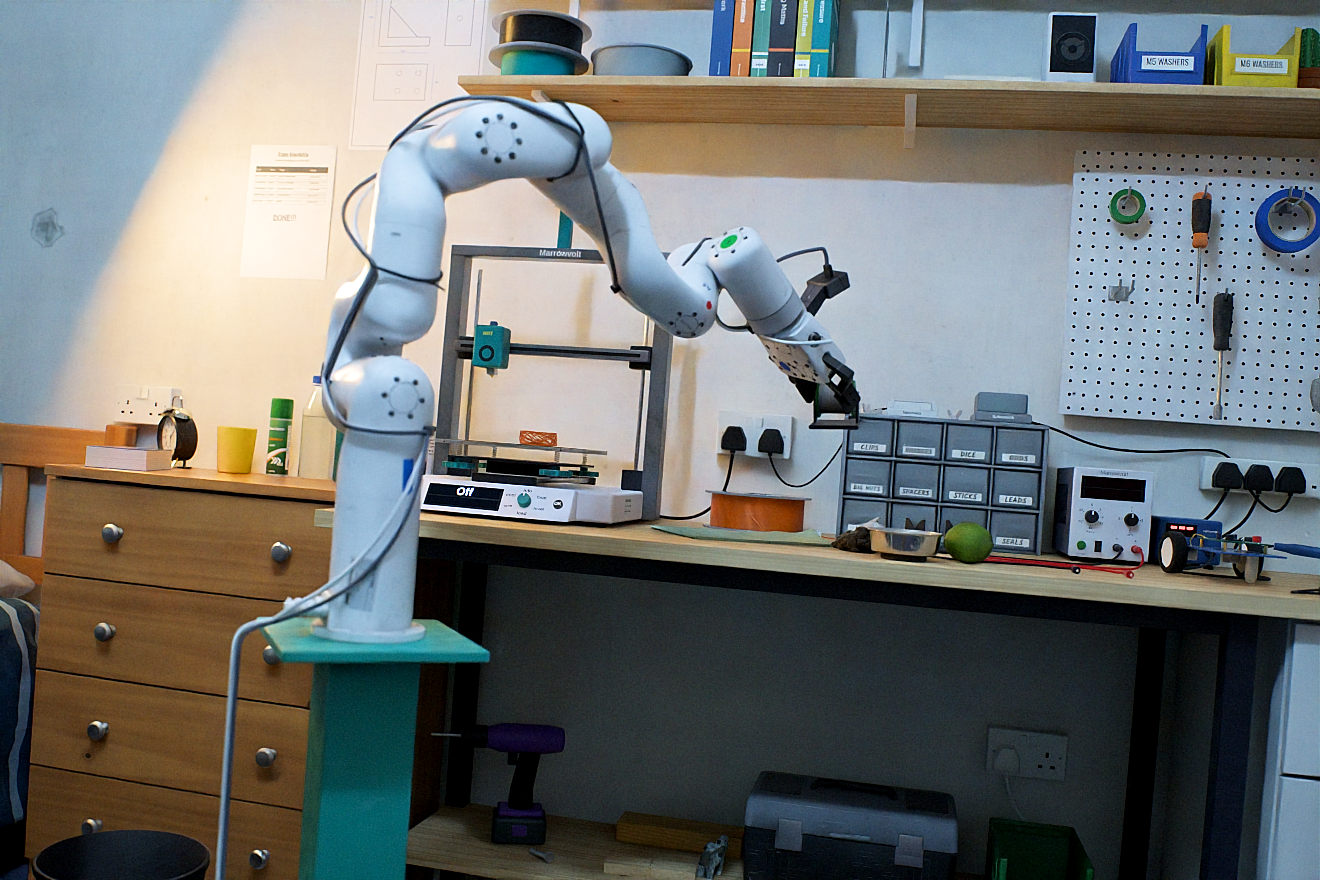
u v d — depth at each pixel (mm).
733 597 2297
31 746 2127
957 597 1615
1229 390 2080
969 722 2195
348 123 2505
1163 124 2083
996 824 2071
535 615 2380
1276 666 1561
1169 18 2162
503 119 1256
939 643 2212
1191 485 2128
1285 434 2096
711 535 1818
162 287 2586
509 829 2106
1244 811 1643
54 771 2115
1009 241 2211
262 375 2527
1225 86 1904
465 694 2310
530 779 2130
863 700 2238
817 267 2285
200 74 2586
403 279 1266
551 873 1981
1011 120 2141
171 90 2600
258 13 2561
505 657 2390
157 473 2105
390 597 1261
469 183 1299
